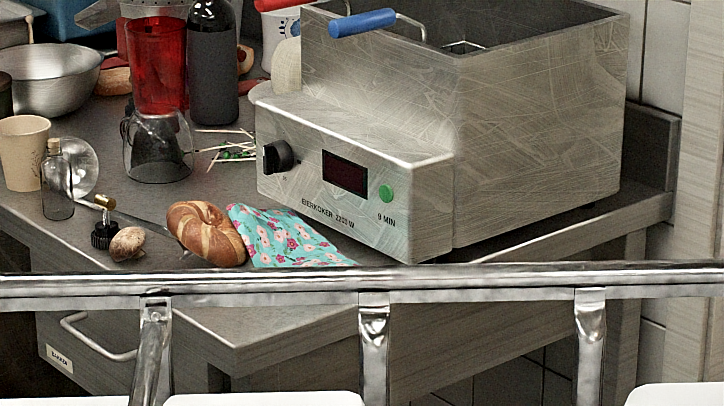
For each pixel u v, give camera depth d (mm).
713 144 2018
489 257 1911
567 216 2023
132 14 2410
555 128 1934
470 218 1884
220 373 1780
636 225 2075
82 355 2003
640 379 2241
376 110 1935
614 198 2079
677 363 2158
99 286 1170
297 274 1176
